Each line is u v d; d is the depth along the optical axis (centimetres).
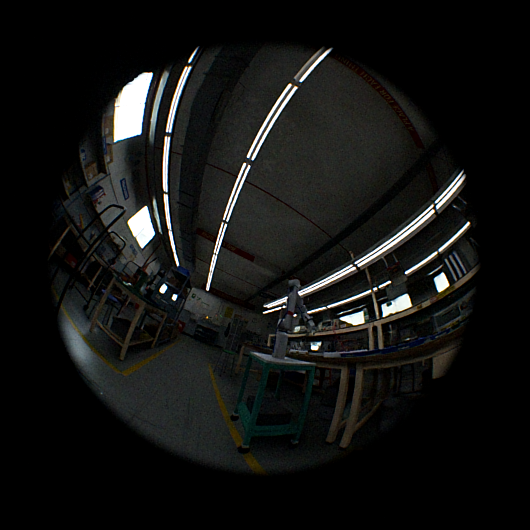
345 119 93.9
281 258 398.2
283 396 107.8
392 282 99.7
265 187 235.3
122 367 34.1
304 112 107.1
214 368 174.2
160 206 320.6
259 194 250.4
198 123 98.5
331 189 202.8
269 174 211.9
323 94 70.5
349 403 62.1
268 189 237.5
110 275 186.0
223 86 55.0
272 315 726.4
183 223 267.5
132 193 183.0
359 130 98.5
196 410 41.4
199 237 351.0
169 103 80.9
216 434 22.4
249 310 678.4
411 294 271.2
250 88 81.7
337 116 95.2
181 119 121.0
